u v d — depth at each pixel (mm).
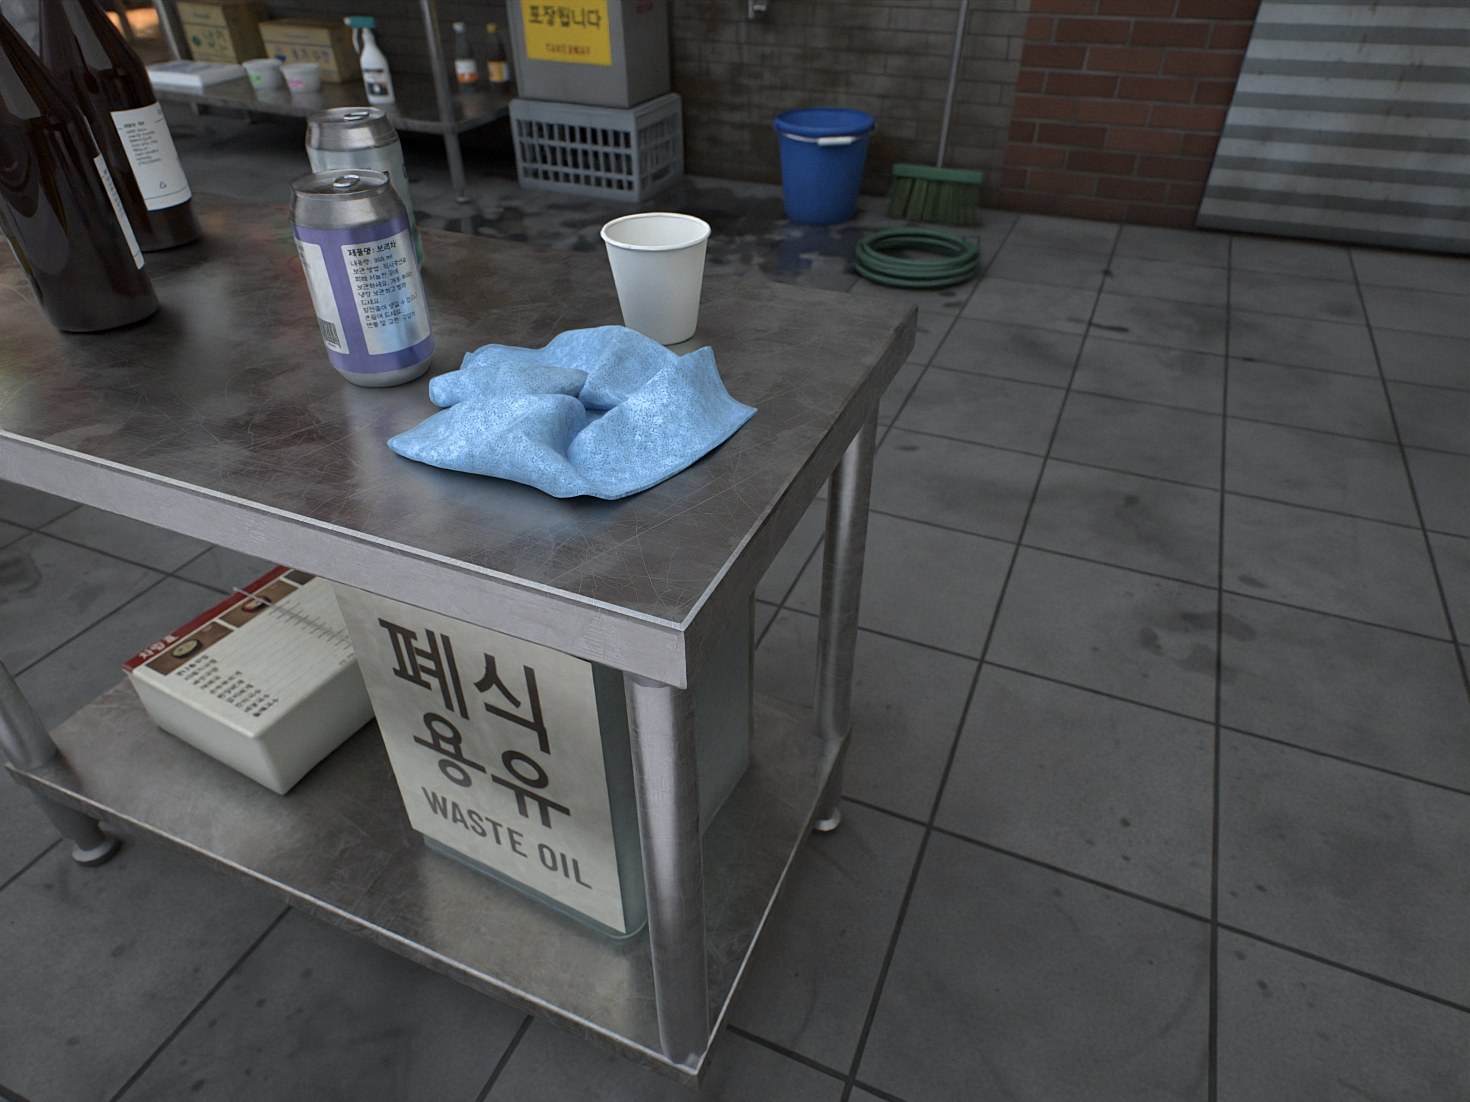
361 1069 863
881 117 2958
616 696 634
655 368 579
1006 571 1462
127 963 948
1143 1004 911
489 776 737
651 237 672
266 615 994
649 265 618
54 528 1559
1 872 1034
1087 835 1066
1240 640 1332
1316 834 1069
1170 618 1371
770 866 848
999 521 1573
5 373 624
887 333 679
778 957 948
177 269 782
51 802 973
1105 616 1374
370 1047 879
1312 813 1093
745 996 916
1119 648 1319
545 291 746
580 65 2891
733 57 3038
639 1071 860
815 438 555
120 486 538
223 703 891
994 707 1227
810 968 939
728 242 2729
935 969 938
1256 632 1346
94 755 958
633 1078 855
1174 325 2231
